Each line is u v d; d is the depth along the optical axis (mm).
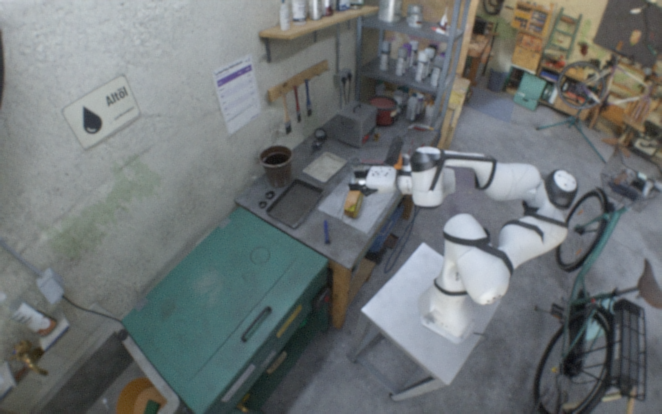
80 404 800
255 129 1255
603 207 1397
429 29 1424
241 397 928
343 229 1182
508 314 1682
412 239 2179
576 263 1506
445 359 774
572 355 1089
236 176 1281
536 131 3288
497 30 3922
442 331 831
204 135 1020
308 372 1538
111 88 635
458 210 2362
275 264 1057
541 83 3577
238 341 856
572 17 2970
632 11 2106
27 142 488
